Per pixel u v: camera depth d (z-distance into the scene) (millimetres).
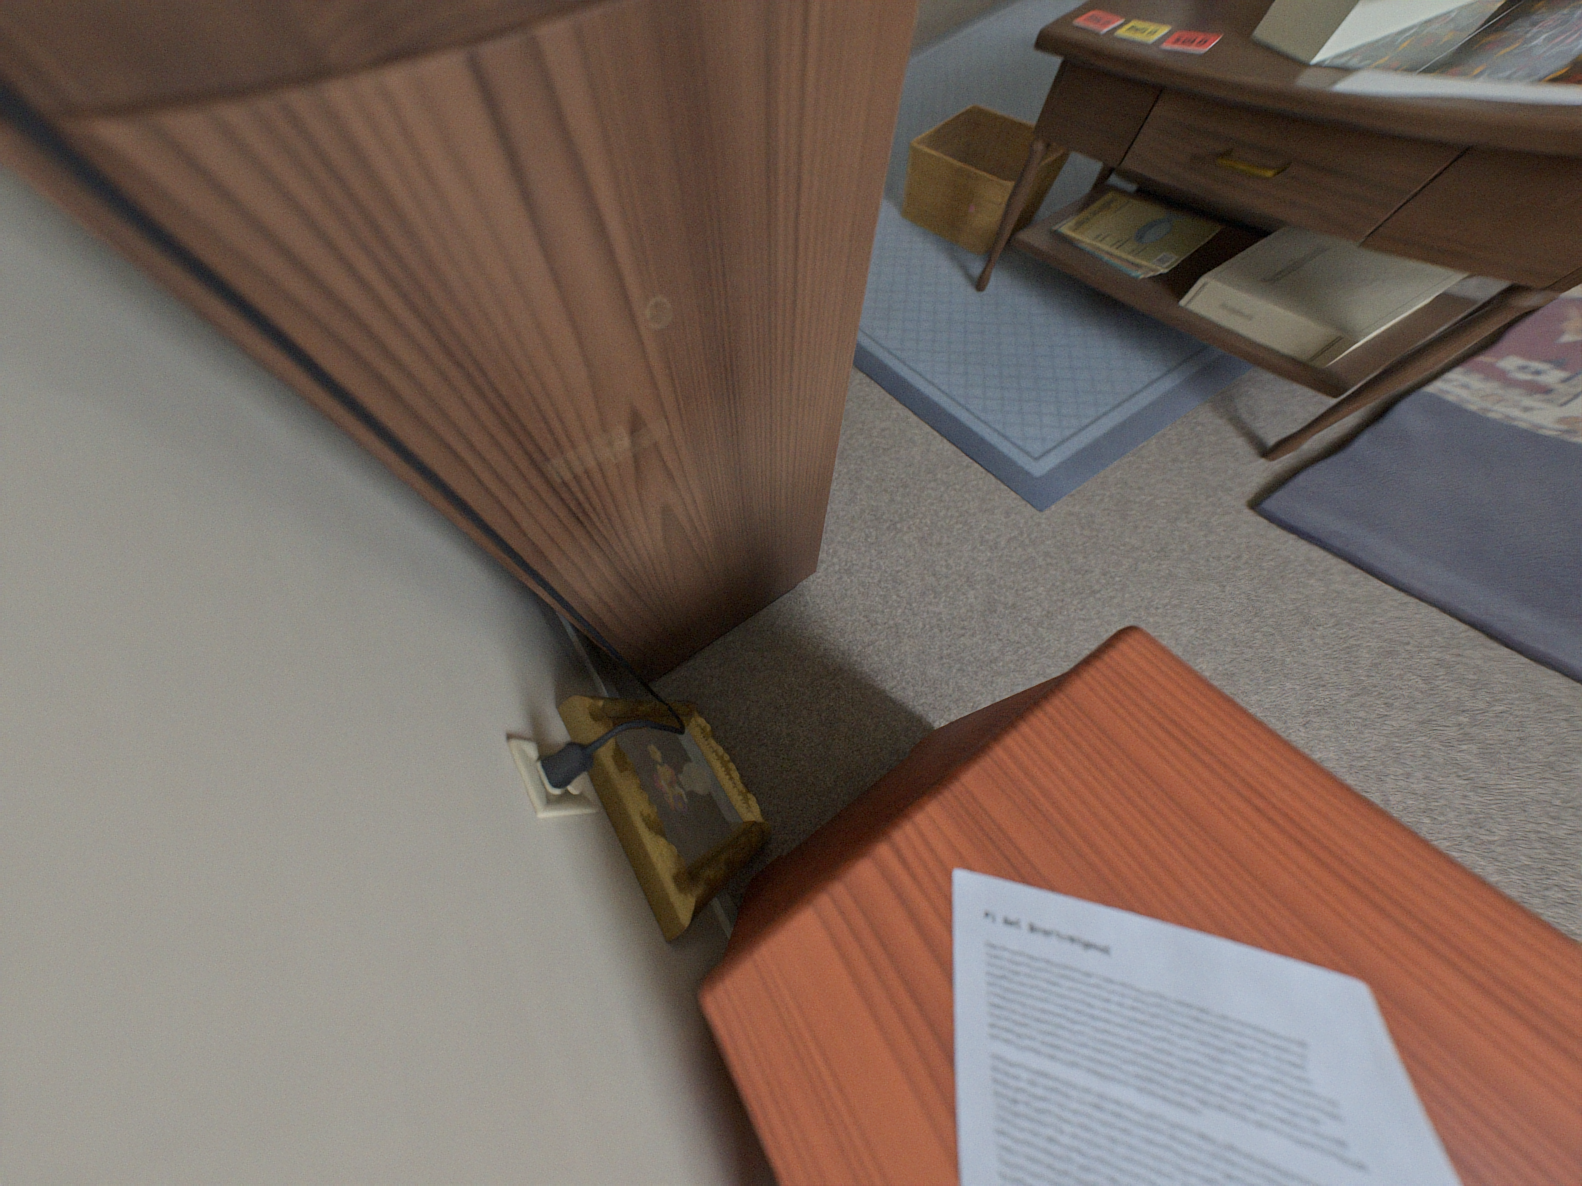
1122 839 288
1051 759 310
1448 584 811
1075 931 269
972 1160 235
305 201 179
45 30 142
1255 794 295
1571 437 921
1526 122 624
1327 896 273
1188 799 296
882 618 859
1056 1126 238
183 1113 115
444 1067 168
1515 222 673
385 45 166
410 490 491
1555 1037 251
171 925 128
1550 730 725
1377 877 276
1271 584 841
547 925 263
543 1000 228
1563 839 671
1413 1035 250
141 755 144
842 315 383
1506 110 632
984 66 1791
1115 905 274
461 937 204
